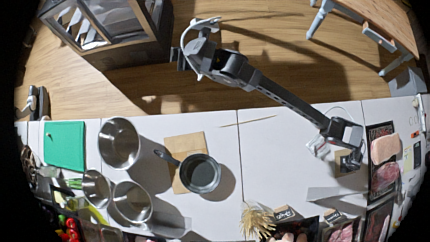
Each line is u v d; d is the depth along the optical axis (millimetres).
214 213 875
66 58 1979
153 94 1816
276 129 982
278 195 894
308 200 852
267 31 1987
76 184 889
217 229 850
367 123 979
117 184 818
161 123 995
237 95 1805
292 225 842
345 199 865
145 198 889
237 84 489
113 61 1802
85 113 1772
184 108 1778
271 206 880
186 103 1790
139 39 1436
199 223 859
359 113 996
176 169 930
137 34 1419
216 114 1005
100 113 1771
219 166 896
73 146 935
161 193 900
